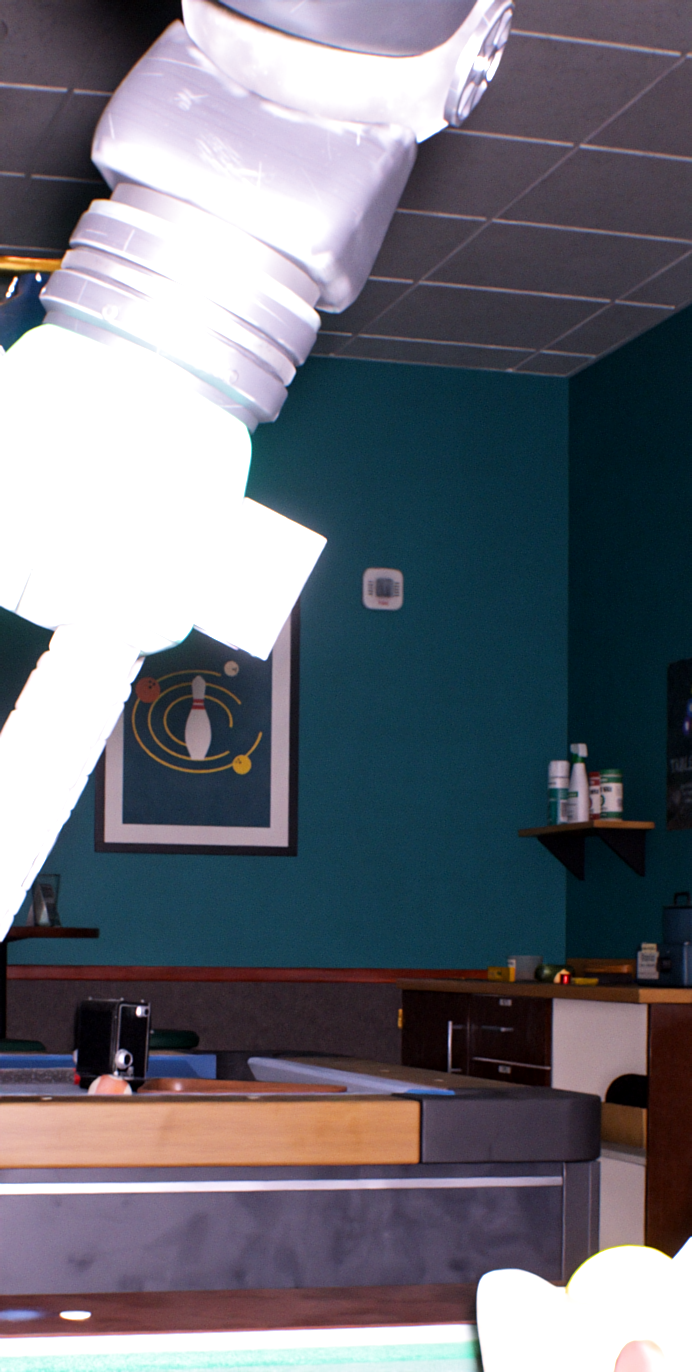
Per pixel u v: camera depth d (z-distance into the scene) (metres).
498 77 5.031
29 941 7.235
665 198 5.834
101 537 0.487
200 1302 1.146
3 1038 6.705
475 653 7.624
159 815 7.338
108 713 0.502
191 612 0.518
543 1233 2.808
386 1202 2.757
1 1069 3.683
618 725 7.291
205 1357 1.012
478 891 7.617
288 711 7.450
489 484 7.643
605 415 7.415
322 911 7.480
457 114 0.516
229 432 0.513
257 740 7.423
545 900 7.677
